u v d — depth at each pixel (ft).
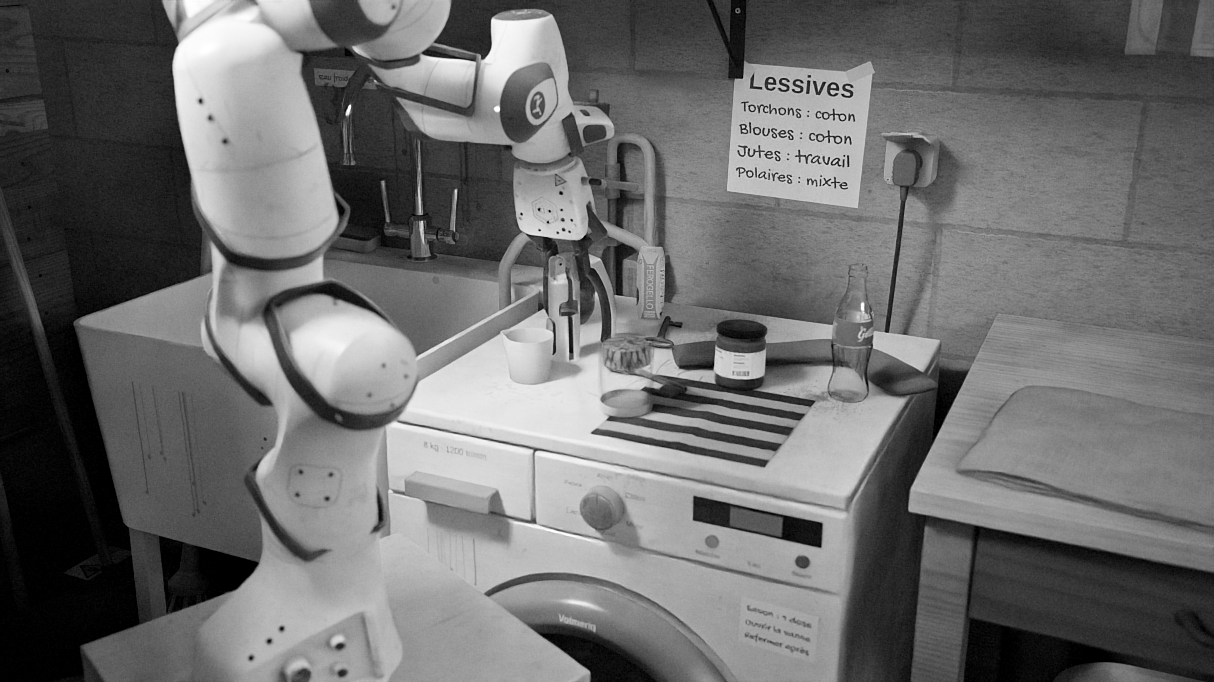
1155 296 5.407
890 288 5.766
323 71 6.986
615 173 6.269
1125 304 5.472
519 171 4.979
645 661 4.496
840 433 4.589
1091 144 5.332
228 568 8.647
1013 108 5.425
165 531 5.971
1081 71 5.261
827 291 6.064
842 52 5.676
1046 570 3.862
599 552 4.632
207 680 3.627
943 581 4.046
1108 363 5.055
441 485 4.760
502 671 3.883
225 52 3.081
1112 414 4.422
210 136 3.138
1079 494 3.817
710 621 4.504
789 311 6.185
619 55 6.166
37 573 8.379
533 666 3.909
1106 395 4.709
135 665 3.920
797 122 5.866
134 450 5.850
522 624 4.144
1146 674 5.430
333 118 7.061
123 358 5.644
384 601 3.871
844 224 5.922
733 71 5.915
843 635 4.356
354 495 3.627
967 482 3.966
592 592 4.613
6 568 8.278
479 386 5.050
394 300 6.751
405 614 4.204
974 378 4.882
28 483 8.345
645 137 6.240
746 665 4.494
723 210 6.175
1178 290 5.359
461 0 6.464
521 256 6.787
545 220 5.054
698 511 4.364
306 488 3.543
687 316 5.969
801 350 5.292
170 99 7.556
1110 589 3.791
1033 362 5.064
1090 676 5.456
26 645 6.960
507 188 6.692
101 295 8.360
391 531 5.070
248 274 3.370
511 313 6.016
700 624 4.528
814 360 5.261
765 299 6.223
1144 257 5.378
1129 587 3.763
